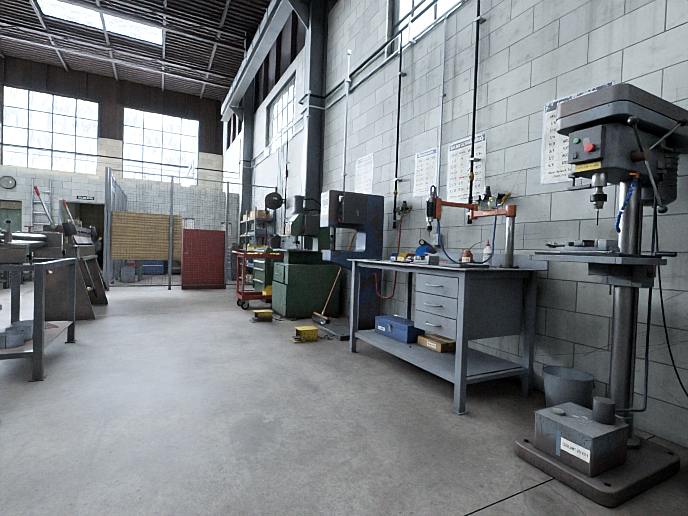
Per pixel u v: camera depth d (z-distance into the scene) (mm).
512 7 2872
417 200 3875
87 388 2367
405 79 4115
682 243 1909
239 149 12736
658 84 2016
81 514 1277
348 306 5216
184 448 1712
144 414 2037
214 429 1898
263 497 1396
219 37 10799
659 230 1997
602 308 2244
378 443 1817
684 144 1838
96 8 8990
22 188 9917
